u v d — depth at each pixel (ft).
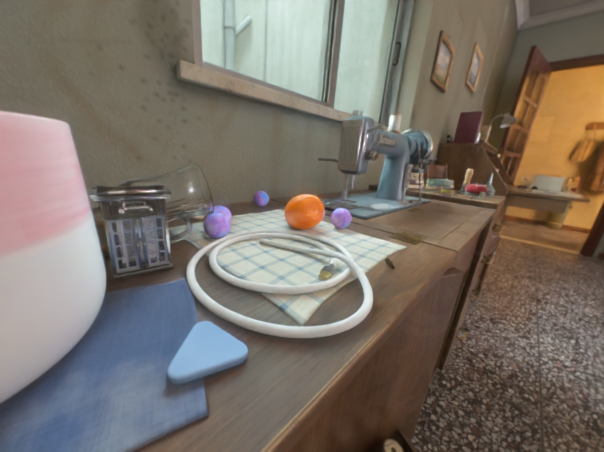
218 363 0.416
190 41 1.522
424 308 1.037
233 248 0.965
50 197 0.338
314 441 1.028
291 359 0.459
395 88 4.239
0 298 0.290
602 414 2.910
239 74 2.124
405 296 0.705
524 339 4.124
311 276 0.781
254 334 0.516
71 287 0.376
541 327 4.478
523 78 7.337
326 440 1.061
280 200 2.064
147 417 0.339
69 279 0.372
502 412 2.849
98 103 1.290
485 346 3.896
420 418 2.717
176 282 0.679
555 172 12.827
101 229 1.080
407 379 1.170
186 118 1.621
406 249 1.094
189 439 0.321
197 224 1.239
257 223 1.335
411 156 2.502
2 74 1.047
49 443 0.302
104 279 0.480
